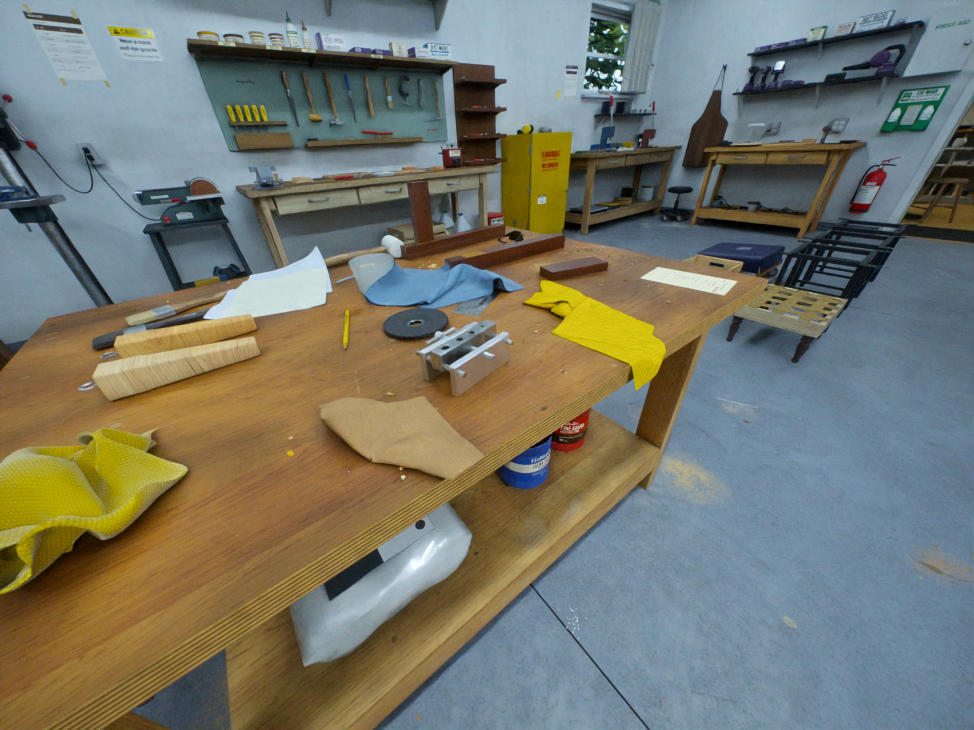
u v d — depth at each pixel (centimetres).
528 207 374.0
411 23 279.9
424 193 100.2
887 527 103.6
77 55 192.7
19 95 187.1
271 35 223.8
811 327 165.5
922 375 164.1
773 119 393.2
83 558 30.0
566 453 107.2
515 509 91.7
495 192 396.1
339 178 253.6
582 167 413.3
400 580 66.9
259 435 42.2
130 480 35.9
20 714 21.6
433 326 63.0
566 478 99.3
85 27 190.5
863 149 349.1
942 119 307.4
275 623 72.1
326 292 84.1
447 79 314.1
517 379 49.4
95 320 76.4
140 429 44.2
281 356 58.5
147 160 225.0
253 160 256.7
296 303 78.7
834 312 172.4
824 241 220.8
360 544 31.5
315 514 32.5
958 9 276.1
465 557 81.7
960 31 278.7
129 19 198.1
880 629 82.9
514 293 77.6
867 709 71.8
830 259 188.2
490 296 76.6
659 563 98.2
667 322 62.1
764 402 153.5
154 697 79.0
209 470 37.8
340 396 48.1
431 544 71.5
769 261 256.7
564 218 411.1
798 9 350.3
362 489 34.7
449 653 72.4
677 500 114.7
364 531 31.1
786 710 72.2
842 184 368.9
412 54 275.4
